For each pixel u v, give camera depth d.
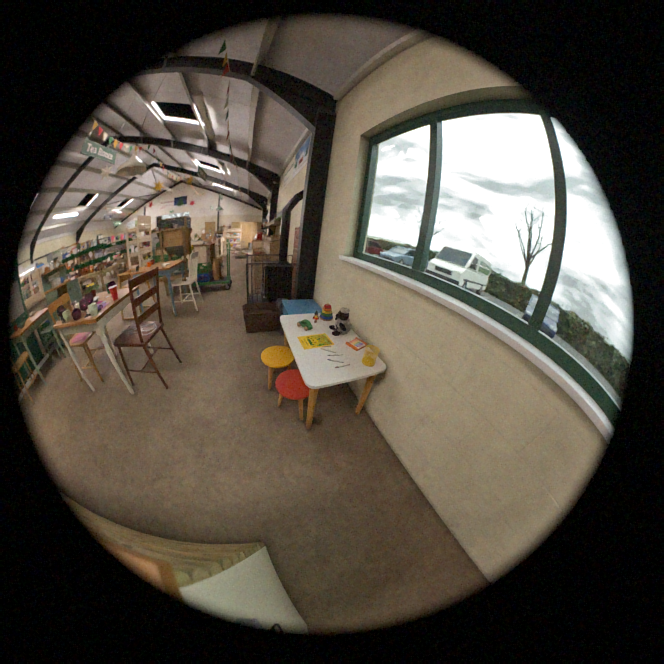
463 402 0.557
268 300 2.497
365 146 0.965
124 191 4.138
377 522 0.531
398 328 0.928
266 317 2.008
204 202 9.282
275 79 0.647
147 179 4.873
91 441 0.362
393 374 0.979
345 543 0.430
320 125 1.172
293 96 0.866
